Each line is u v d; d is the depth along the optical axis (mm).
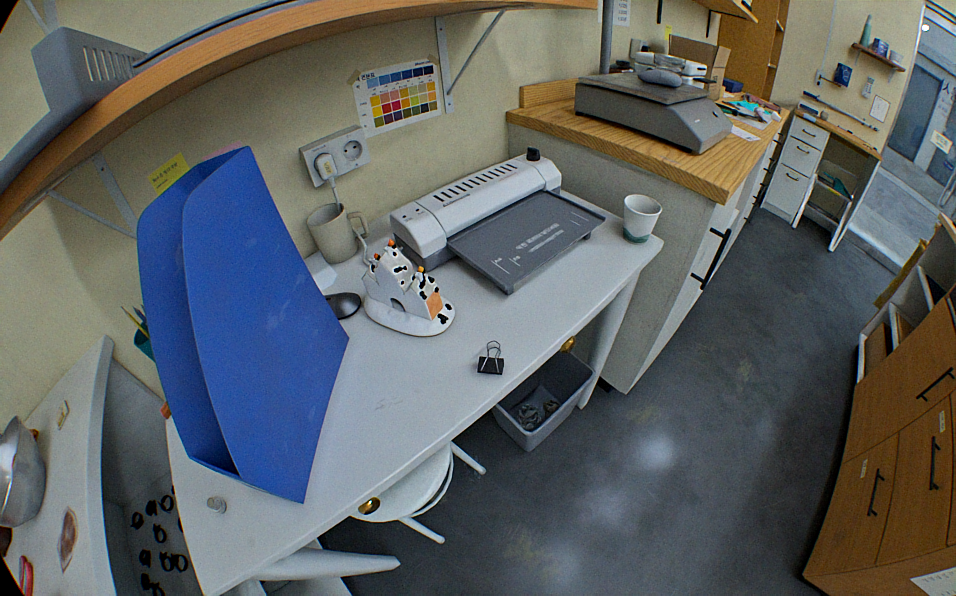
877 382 737
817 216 1943
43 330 173
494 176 600
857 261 1626
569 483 933
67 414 172
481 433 1070
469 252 518
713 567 661
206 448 233
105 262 272
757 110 918
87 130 89
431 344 446
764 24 1102
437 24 507
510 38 638
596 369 893
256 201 253
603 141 610
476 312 484
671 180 543
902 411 503
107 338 300
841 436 847
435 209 525
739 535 714
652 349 861
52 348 195
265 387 262
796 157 1638
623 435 1033
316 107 461
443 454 603
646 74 614
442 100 632
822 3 968
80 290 238
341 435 350
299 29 190
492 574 736
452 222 527
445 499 907
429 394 392
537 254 508
